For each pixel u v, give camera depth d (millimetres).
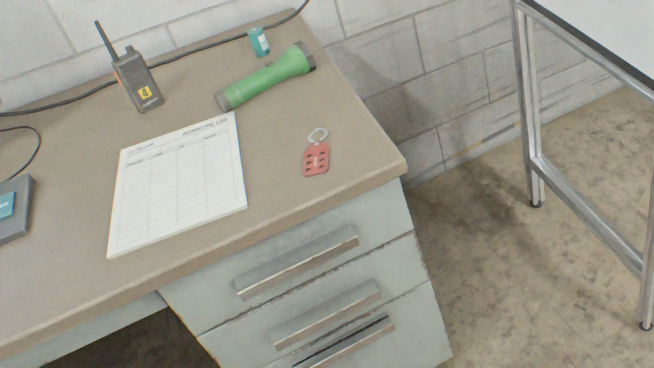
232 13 1293
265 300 877
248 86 1016
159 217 795
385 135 929
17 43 1050
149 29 1197
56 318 661
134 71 994
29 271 726
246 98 1021
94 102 1086
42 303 680
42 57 1090
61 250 757
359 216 908
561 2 1137
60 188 871
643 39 946
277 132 956
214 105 1040
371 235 943
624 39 995
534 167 1659
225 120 986
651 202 1150
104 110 1057
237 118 999
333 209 871
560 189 1546
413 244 1012
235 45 1230
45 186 878
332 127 956
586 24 1086
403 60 1640
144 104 1029
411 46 1633
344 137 932
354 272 961
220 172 871
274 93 1056
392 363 1149
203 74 1138
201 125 979
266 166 885
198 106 1041
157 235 766
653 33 917
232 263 808
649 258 1257
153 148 934
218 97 986
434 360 1231
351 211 894
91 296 688
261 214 799
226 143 931
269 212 801
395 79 1655
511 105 1977
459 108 1850
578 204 1496
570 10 1118
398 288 1046
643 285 1318
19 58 1064
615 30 1009
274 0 1338
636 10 933
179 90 1095
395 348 1130
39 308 674
